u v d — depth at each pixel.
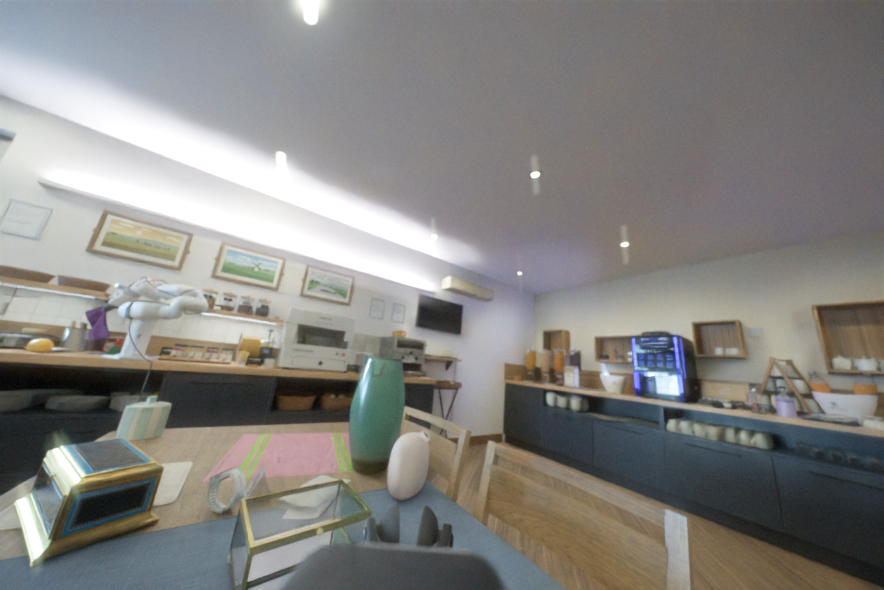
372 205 2.598
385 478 0.666
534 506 0.653
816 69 1.187
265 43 1.305
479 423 3.746
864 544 1.624
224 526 0.431
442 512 0.534
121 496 0.393
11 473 1.224
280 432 0.947
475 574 0.057
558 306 4.461
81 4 1.223
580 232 2.700
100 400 1.469
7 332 1.425
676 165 1.772
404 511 0.526
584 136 1.629
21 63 1.531
